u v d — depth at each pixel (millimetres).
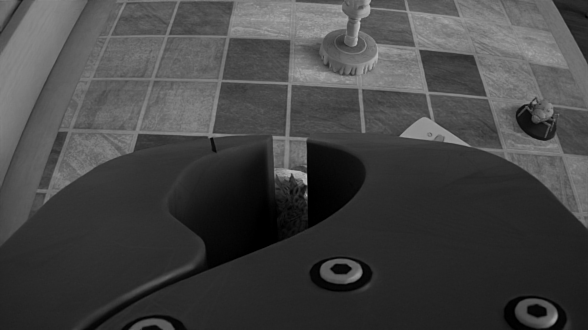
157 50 405
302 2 454
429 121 341
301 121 364
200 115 363
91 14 438
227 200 84
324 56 396
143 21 429
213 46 410
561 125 381
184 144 93
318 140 92
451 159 69
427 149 76
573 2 2197
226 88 381
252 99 375
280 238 118
